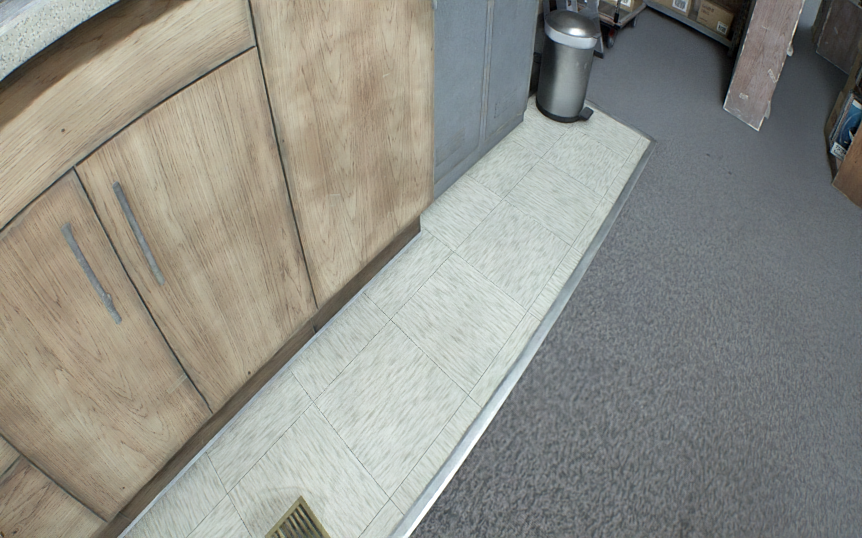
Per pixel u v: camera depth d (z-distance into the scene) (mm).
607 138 1766
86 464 599
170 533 822
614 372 1086
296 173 794
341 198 929
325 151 832
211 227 679
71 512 592
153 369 675
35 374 470
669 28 2791
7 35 284
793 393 998
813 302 1203
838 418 925
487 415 1024
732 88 1948
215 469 927
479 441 987
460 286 1270
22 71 334
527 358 1118
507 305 1227
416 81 966
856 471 815
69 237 434
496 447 977
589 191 1539
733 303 1214
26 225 402
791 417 953
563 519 868
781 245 1382
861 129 1422
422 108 1028
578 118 1832
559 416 1019
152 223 578
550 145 1715
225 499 886
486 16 1264
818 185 1661
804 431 921
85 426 578
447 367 1109
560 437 986
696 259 1333
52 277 458
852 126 1568
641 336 1152
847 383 991
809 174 1715
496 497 906
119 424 643
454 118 1363
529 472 938
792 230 1439
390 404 1047
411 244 1374
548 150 1693
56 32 333
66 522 586
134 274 581
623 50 2407
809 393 990
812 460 866
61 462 550
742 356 1091
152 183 554
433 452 973
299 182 810
